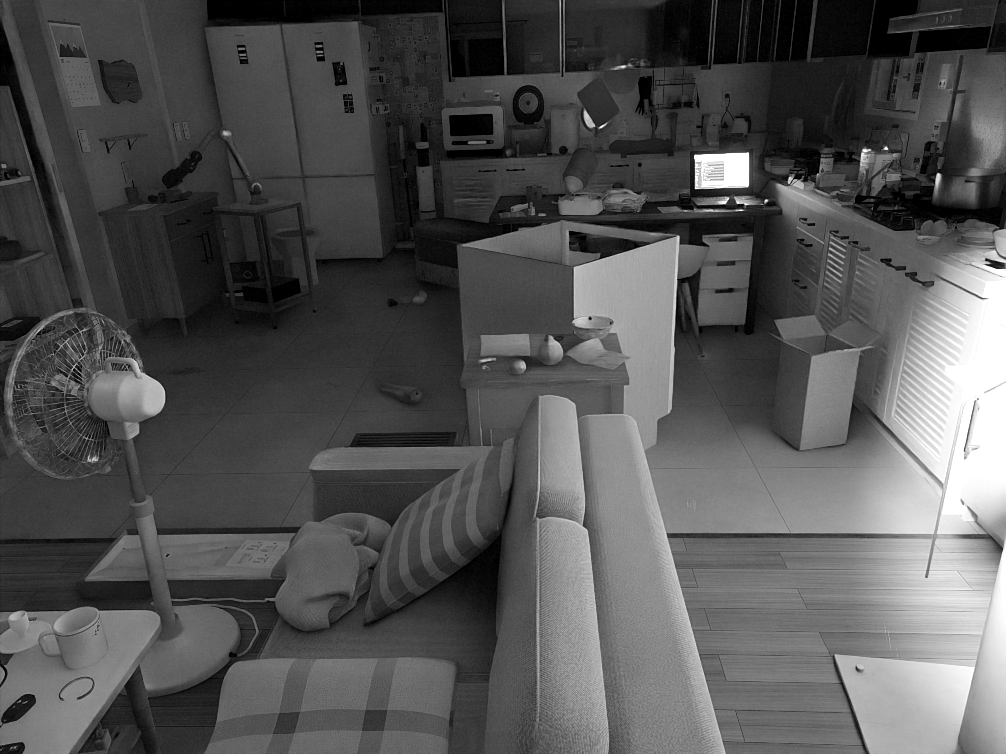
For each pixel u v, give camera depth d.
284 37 5.909
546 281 2.651
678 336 4.469
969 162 3.487
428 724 1.308
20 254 3.486
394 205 6.971
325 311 5.259
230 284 4.961
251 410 3.720
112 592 2.397
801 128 5.365
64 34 4.300
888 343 3.027
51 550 2.668
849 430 3.256
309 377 4.101
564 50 6.149
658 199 4.530
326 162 6.257
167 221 4.560
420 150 6.339
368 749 1.264
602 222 4.262
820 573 2.366
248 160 6.285
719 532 2.589
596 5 6.015
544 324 2.723
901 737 1.784
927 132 3.857
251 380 4.095
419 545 1.567
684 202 4.355
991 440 2.398
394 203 6.963
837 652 2.054
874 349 3.148
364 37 6.034
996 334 2.386
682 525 2.637
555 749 0.850
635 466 1.535
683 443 3.205
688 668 1.022
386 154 6.759
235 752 1.282
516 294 2.783
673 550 2.504
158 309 4.777
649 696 0.977
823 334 3.150
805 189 4.052
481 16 6.087
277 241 5.763
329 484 1.917
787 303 4.264
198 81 5.909
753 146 5.204
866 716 1.841
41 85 4.224
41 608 2.376
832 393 3.014
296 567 1.597
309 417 3.613
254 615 2.291
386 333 4.752
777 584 2.324
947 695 1.895
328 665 1.408
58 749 1.365
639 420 3.072
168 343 4.740
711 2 5.968
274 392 3.923
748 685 1.957
